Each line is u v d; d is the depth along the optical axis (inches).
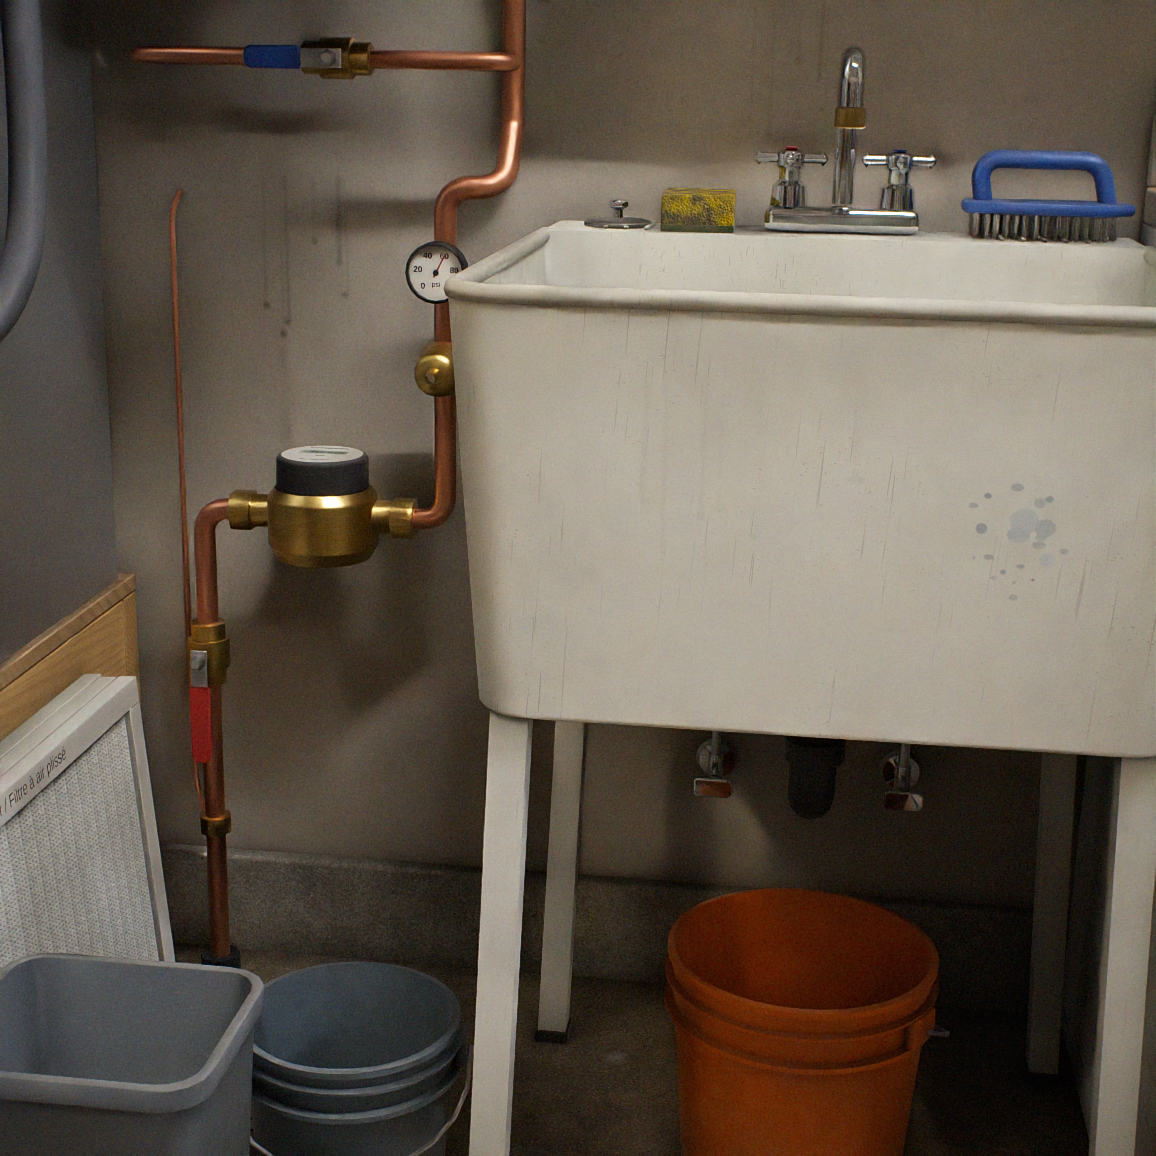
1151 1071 59.89
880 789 79.19
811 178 72.60
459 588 79.24
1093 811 73.98
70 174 71.55
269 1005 66.63
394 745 81.67
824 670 53.11
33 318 68.88
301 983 67.67
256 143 75.15
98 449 75.93
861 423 50.52
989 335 49.24
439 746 81.39
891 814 79.44
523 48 70.16
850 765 79.07
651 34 71.91
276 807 83.28
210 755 76.69
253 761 82.81
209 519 74.95
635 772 80.49
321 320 76.81
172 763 83.38
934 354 49.61
